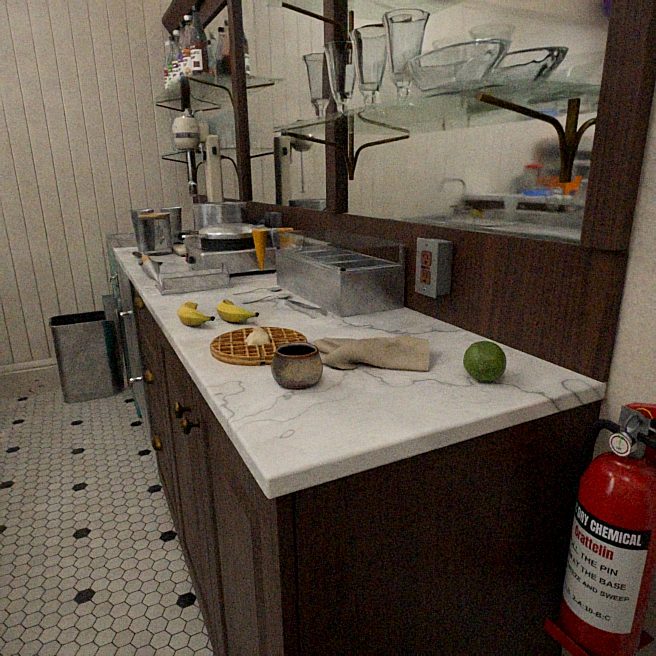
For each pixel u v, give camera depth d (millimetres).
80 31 2664
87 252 2951
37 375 2985
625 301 731
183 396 1098
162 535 1810
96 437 2496
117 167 2906
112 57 2757
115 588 1580
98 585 1593
